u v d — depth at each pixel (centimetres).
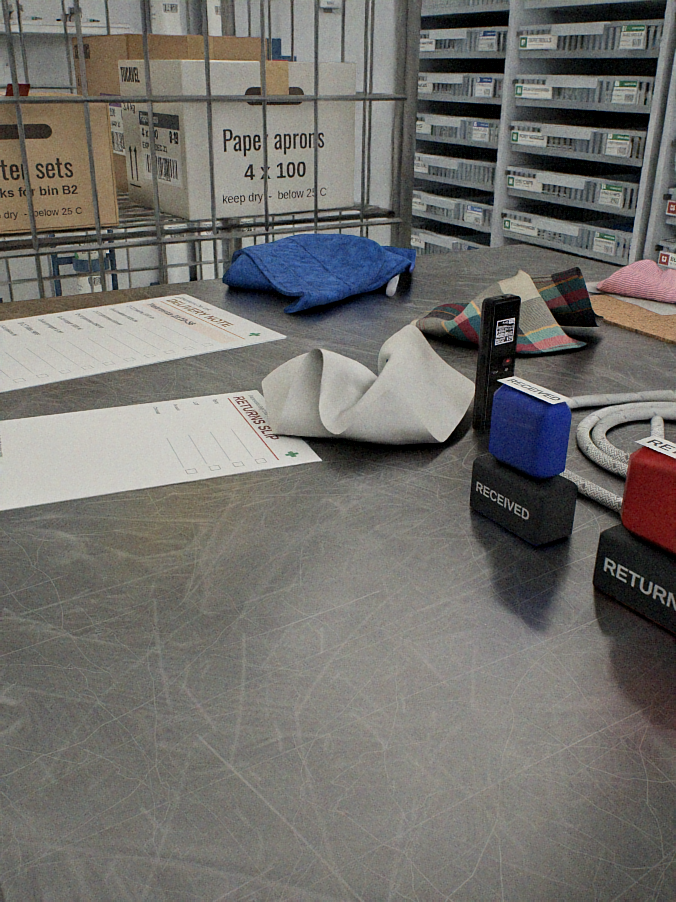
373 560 46.6
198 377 73.7
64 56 291.0
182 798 31.3
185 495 53.4
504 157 310.1
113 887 27.9
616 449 58.3
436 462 58.3
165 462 57.5
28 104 113.5
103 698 36.2
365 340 84.3
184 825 30.2
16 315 91.1
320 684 37.2
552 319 82.9
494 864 28.9
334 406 60.7
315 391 61.9
